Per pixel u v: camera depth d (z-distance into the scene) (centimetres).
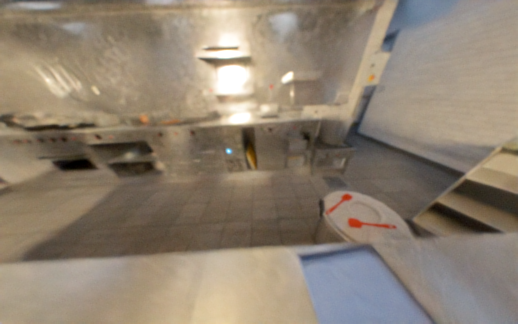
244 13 136.5
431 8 193.7
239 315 17.8
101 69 159.0
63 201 166.6
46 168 165.0
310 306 18.3
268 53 156.5
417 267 21.7
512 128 136.9
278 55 158.0
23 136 139.6
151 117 154.0
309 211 137.3
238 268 22.6
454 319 16.8
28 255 109.1
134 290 20.6
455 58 173.2
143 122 162.8
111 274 22.6
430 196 149.0
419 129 215.9
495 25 143.4
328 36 149.8
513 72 134.8
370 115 308.2
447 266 21.7
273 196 159.3
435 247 24.3
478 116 157.6
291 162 186.0
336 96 183.0
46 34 139.6
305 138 176.1
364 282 19.5
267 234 116.9
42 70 157.2
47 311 18.9
